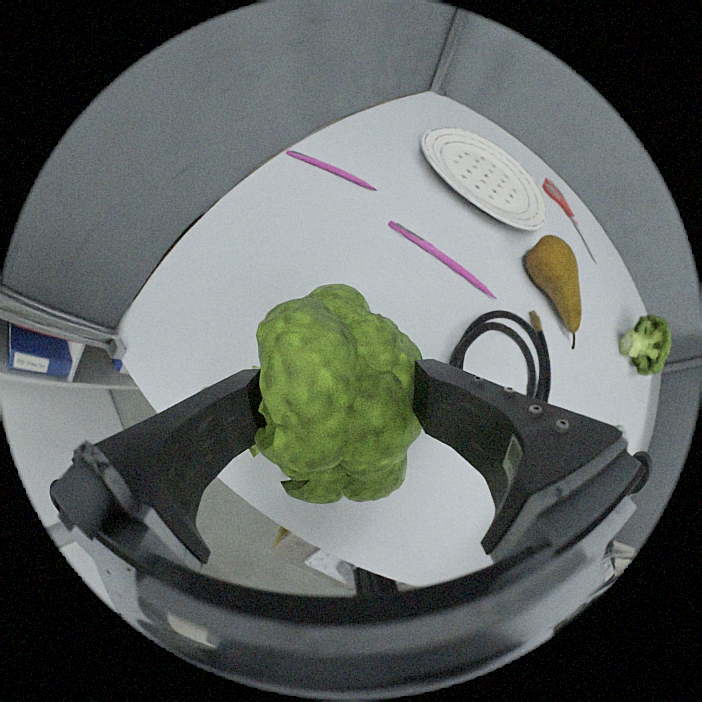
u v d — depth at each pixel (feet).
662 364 0.511
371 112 0.970
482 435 0.208
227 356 0.710
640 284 0.958
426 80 0.980
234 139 0.614
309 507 0.653
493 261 0.836
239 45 0.209
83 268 0.392
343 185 0.841
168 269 0.739
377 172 0.867
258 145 0.747
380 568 0.621
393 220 0.826
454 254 0.823
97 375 1.846
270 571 2.630
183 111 0.333
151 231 0.614
